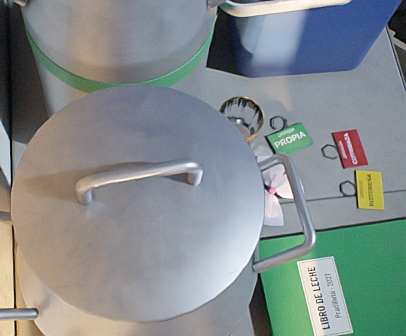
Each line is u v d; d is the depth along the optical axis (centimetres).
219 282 48.8
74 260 48.0
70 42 74.1
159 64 77.1
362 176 106.3
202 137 53.0
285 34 100.3
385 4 96.2
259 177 52.7
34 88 108.2
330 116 110.9
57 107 92.9
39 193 50.0
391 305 95.9
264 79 112.8
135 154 51.5
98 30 72.2
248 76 112.3
